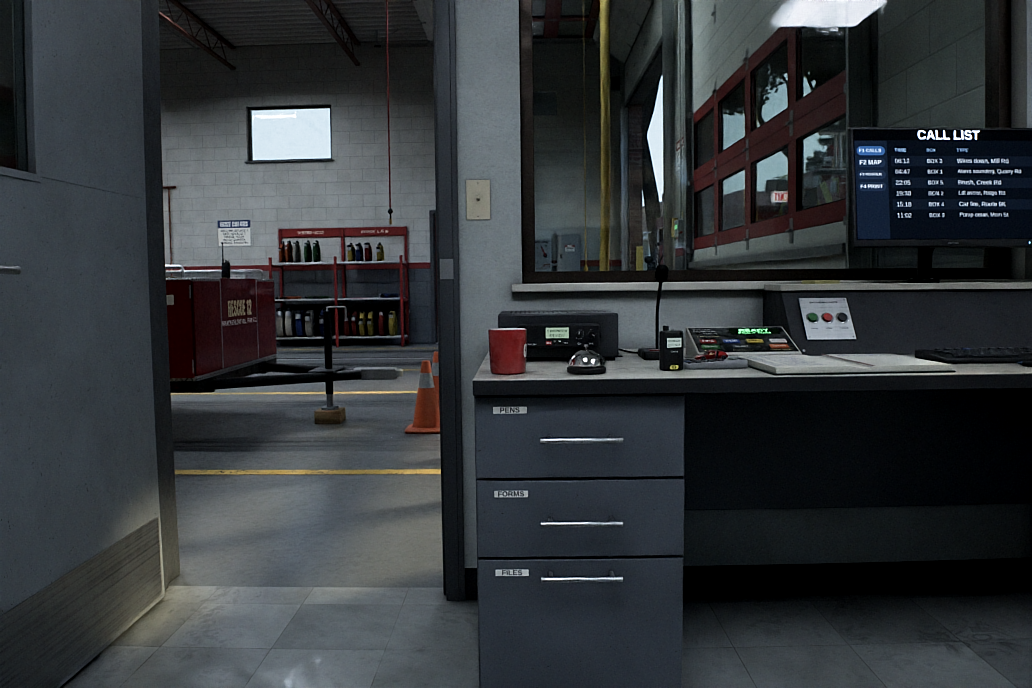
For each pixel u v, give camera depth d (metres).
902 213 2.117
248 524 3.252
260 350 6.107
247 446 4.859
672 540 1.695
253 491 3.782
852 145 2.126
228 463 4.391
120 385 2.205
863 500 2.306
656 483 1.687
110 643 2.114
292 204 13.135
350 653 2.093
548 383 1.652
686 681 1.918
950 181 2.116
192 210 13.176
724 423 2.298
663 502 1.690
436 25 2.322
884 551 2.417
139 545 2.293
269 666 2.018
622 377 1.667
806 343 2.101
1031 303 2.155
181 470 4.219
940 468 2.294
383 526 3.216
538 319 2.017
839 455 2.298
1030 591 2.395
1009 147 2.116
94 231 2.074
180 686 1.910
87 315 2.037
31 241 1.797
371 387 7.630
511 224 2.369
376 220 13.126
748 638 2.145
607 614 1.710
